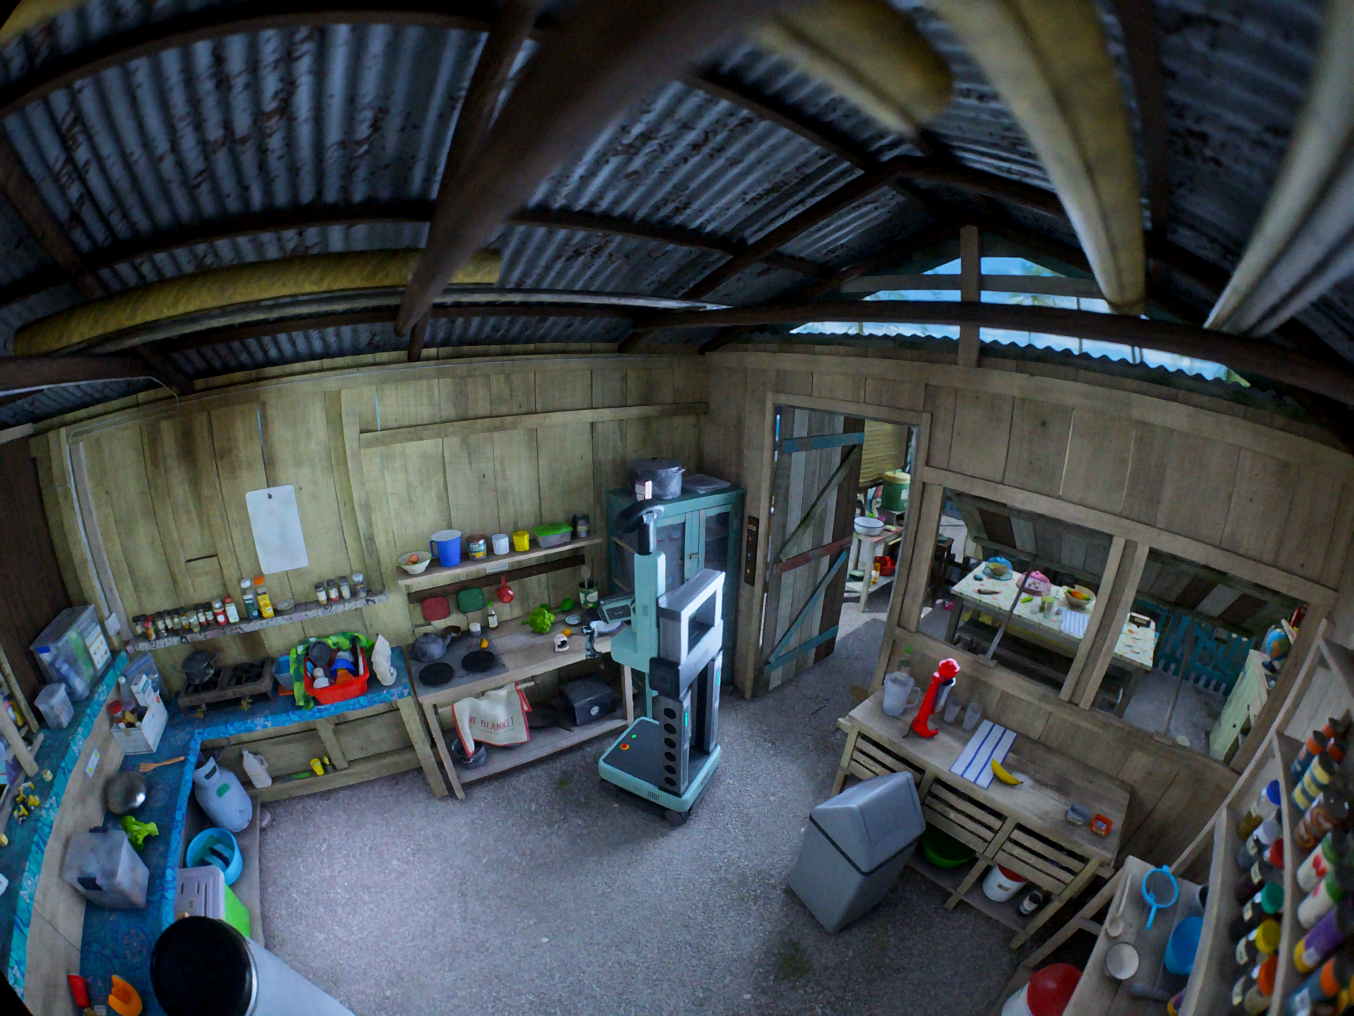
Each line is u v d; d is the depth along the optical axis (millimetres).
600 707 2789
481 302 1858
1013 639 3033
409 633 2300
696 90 912
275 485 1710
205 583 1513
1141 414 1129
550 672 2936
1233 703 1675
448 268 581
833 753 2693
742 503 3034
